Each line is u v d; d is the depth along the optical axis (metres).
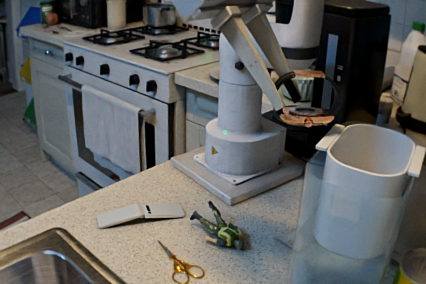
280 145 0.856
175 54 1.664
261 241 0.674
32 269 0.617
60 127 2.379
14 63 3.918
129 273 0.595
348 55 0.788
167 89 1.493
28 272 0.613
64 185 2.506
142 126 1.581
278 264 0.624
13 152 2.856
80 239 0.657
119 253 0.634
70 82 1.839
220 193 0.775
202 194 0.794
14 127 3.240
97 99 1.703
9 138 3.056
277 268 0.616
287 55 0.696
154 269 0.606
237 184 0.796
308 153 0.924
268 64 0.731
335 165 0.409
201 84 1.401
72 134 2.102
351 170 0.396
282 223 0.719
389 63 1.553
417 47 1.083
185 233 0.687
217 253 0.645
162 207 0.732
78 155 2.123
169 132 1.580
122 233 0.679
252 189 0.785
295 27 0.676
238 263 0.625
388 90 1.406
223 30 0.452
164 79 1.488
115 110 1.631
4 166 2.670
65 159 2.452
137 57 1.630
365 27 0.789
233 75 0.759
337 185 0.412
